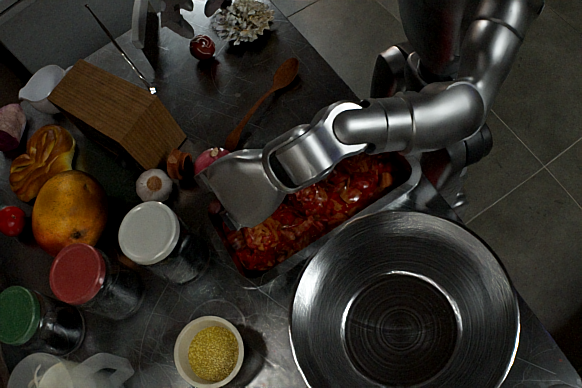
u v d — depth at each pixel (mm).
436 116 481
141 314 669
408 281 616
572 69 1671
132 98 689
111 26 1427
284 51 829
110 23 1416
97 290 569
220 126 785
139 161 712
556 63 1696
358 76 1841
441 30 664
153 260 565
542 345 544
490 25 495
